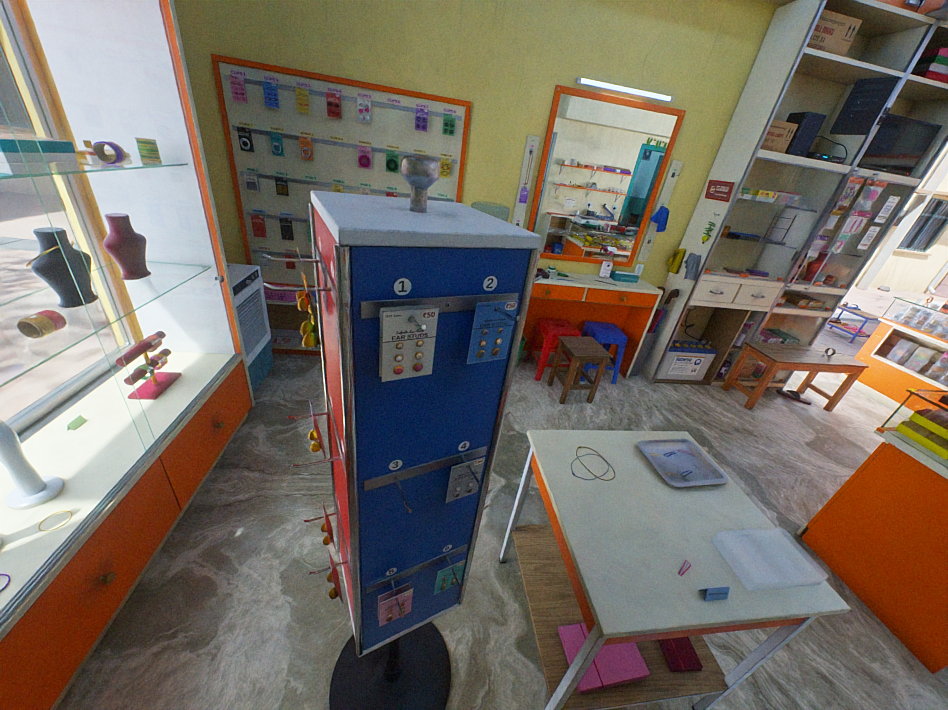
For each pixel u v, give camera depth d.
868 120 2.120
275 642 1.242
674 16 2.207
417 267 0.398
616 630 0.745
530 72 2.249
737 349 3.156
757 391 2.967
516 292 0.483
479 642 1.324
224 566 1.429
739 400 3.162
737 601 0.833
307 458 1.955
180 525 1.546
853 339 4.971
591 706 1.028
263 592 1.369
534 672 1.268
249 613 1.305
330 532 0.785
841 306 5.156
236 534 1.546
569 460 1.162
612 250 2.822
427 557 0.705
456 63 2.177
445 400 0.519
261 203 2.393
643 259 2.970
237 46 2.008
